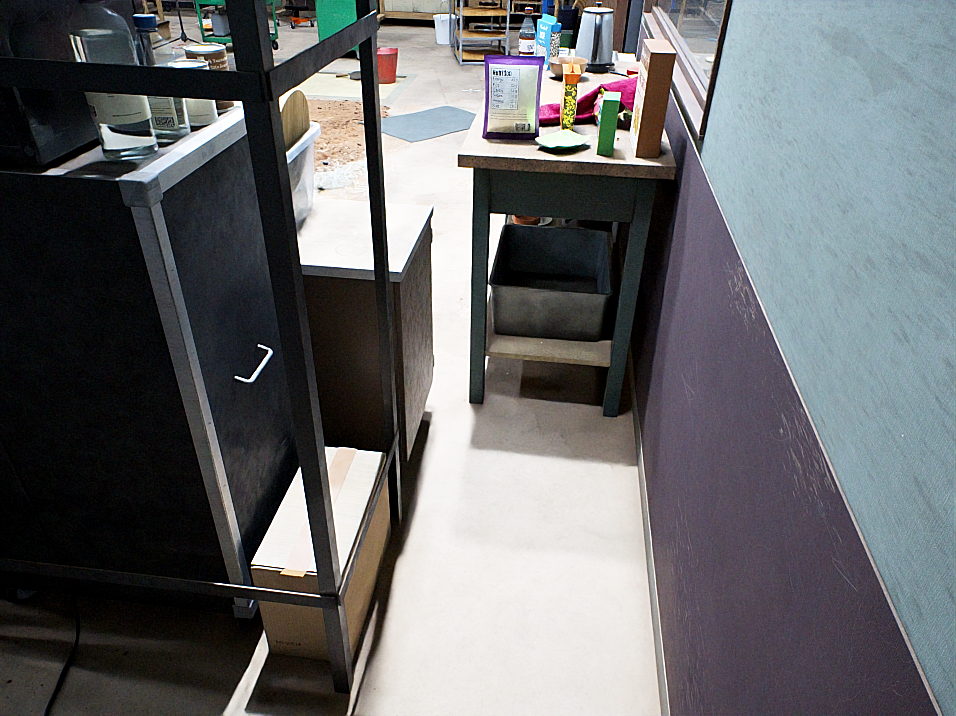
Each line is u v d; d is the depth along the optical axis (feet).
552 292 7.626
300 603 4.657
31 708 5.096
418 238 6.225
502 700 5.180
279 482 5.657
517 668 5.392
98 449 4.546
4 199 3.620
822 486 2.626
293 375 3.628
